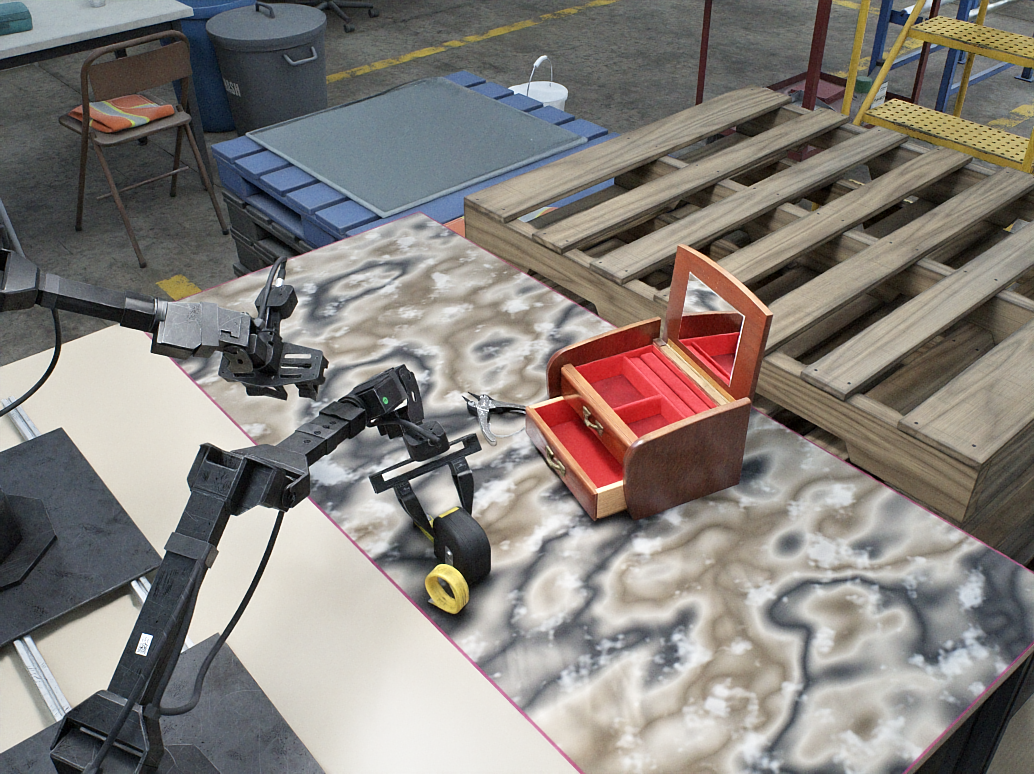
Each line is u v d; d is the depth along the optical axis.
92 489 1.470
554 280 2.118
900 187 2.251
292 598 1.332
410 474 1.328
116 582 1.324
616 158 2.397
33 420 1.645
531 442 1.582
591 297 2.048
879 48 4.785
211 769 1.092
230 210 3.292
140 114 3.666
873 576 1.348
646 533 1.418
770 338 1.778
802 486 1.492
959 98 3.984
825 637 1.267
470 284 1.970
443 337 1.822
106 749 0.934
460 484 1.337
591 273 2.017
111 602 1.331
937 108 4.686
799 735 1.155
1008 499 1.659
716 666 1.234
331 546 1.407
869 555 1.379
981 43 3.325
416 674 1.232
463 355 1.776
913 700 1.191
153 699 0.952
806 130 2.516
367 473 1.528
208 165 4.192
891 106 3.559
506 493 1.488
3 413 1.320
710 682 1.215
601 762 1.131
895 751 1.137
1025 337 1.769
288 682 1.225
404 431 1.314
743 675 1.223
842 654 1.246
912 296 2.049
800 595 1.323
